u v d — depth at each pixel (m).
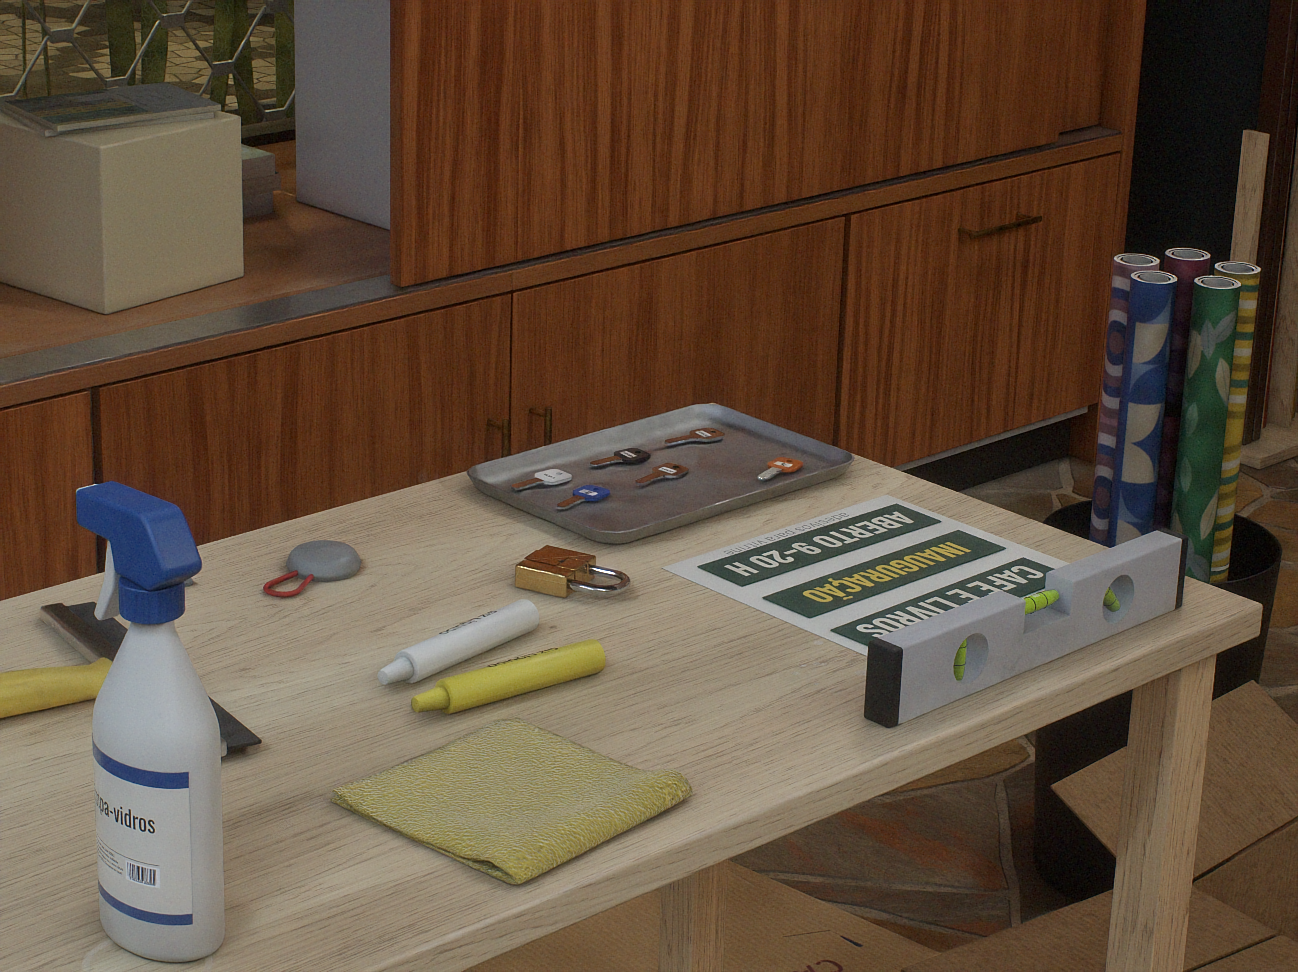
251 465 3.421
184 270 3.479
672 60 3.720
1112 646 1.927
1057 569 1.911
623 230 3.744
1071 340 4.450
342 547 2.012
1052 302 4.391
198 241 3.486
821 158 3.964
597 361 3.765
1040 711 1.856
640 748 1.761
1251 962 2.511
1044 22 4.209
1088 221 4.396
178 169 3.432
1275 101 4.435
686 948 2.455
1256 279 3.064
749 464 2.227
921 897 3.240
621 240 3.751
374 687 1.832
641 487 2.174
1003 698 1.845
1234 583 3.070
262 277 3.564
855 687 1.854
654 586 2.000
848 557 2.059
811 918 3.170
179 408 3.326
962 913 3.209
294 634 1.905
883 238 4.084
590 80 3.633
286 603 1.953
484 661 1.874
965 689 1.841
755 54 3.820
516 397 3.684
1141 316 3.028
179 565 1.439
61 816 1.656
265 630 1.910
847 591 1.997
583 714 1.804
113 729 1.473
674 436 2.282
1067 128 4.371
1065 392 4.476
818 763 1.749
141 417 3.293
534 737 1.753
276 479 3.453
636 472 2.203
